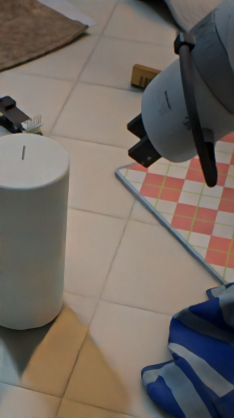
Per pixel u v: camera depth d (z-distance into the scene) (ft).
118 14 3.548
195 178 2.719
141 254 2.490
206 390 2.059
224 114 1.644
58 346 2.241
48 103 3.076
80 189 2.715
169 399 2.056
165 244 2.519
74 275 2.433
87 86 3.153
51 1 3.642
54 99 3.094
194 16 3.432
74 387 2.142
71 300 2.361
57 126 2.970
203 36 1.619
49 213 1.991
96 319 2.308
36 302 2.205
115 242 2.530
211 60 1.601
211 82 1.614
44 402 2.110
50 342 2.252
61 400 2.114
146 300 2.355
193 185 2.693
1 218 1.996
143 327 2.283
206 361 2.147
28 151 2.013
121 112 3.025
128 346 2.236
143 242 2.528
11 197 1.935
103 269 2.448
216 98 1.626
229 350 2.162
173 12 3.435
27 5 3.513
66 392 2.131
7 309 2.229
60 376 2.169
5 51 3.320
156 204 2.629
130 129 1.898
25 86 3.161
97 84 3.161
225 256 2.454
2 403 2.111
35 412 2.089
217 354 2.157
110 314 2.320
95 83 3.166
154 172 2.746
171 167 2.763
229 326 2.194
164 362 2.183
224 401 2.077
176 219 2.576
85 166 2.801
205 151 1.569
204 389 2.053
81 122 2.985
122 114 3.015
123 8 3.585
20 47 3.340
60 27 3.448
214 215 2.586
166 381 2.098
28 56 3.289
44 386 2.146
